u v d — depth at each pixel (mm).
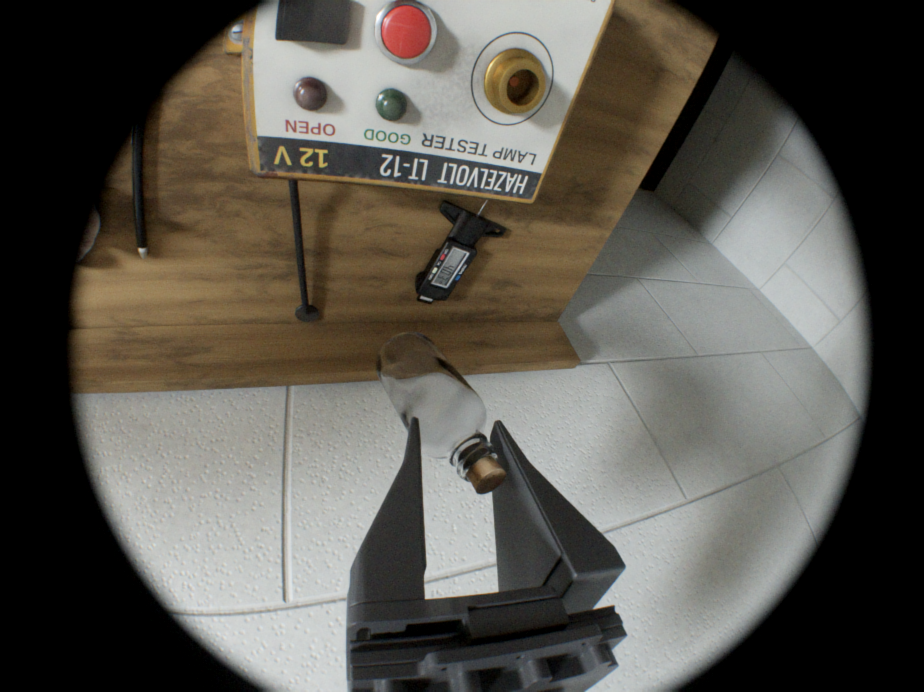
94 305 271
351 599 84
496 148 213
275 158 183
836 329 671
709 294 732
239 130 214
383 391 367
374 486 301
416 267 346
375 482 303
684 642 266
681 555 324
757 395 536
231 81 189
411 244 324
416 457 134
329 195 269
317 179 201
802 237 732
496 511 157
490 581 273
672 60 243
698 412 471
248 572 232
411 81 172
